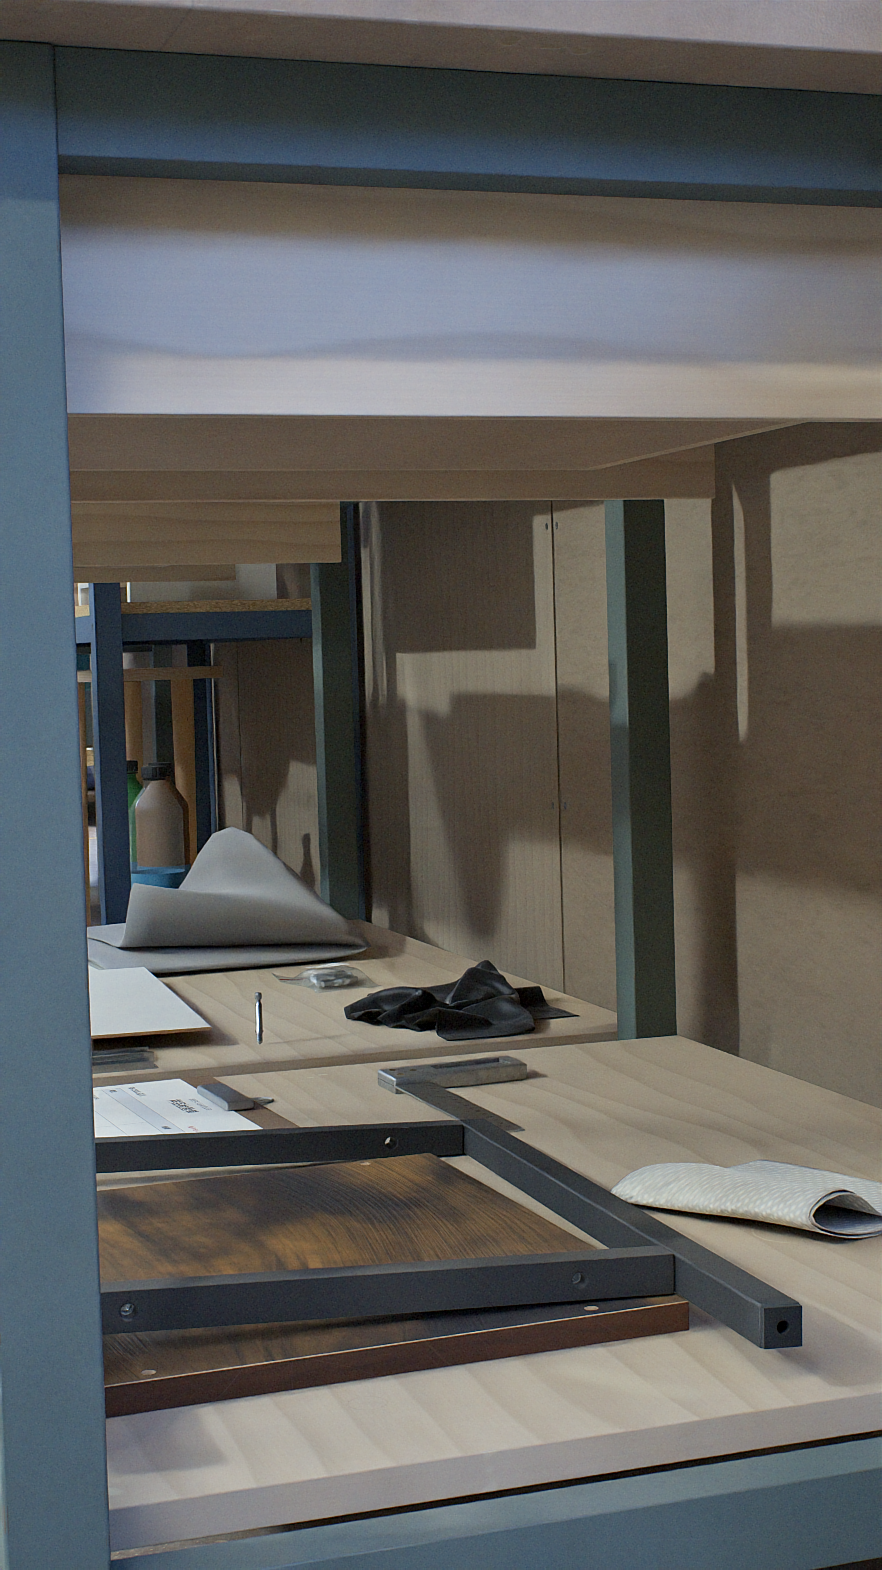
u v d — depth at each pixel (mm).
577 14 814
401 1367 1028
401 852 2824
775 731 1836
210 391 869
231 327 871
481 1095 1668
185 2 767
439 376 899
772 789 1846
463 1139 1470
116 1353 1024
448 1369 1033
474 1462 925
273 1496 897
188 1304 1028
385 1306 1052
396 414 894
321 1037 1942
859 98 913
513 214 907
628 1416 963
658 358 930
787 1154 1447
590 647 2203
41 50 801
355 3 787
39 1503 824
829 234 953
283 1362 1007
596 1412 969
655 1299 1084
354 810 2795
